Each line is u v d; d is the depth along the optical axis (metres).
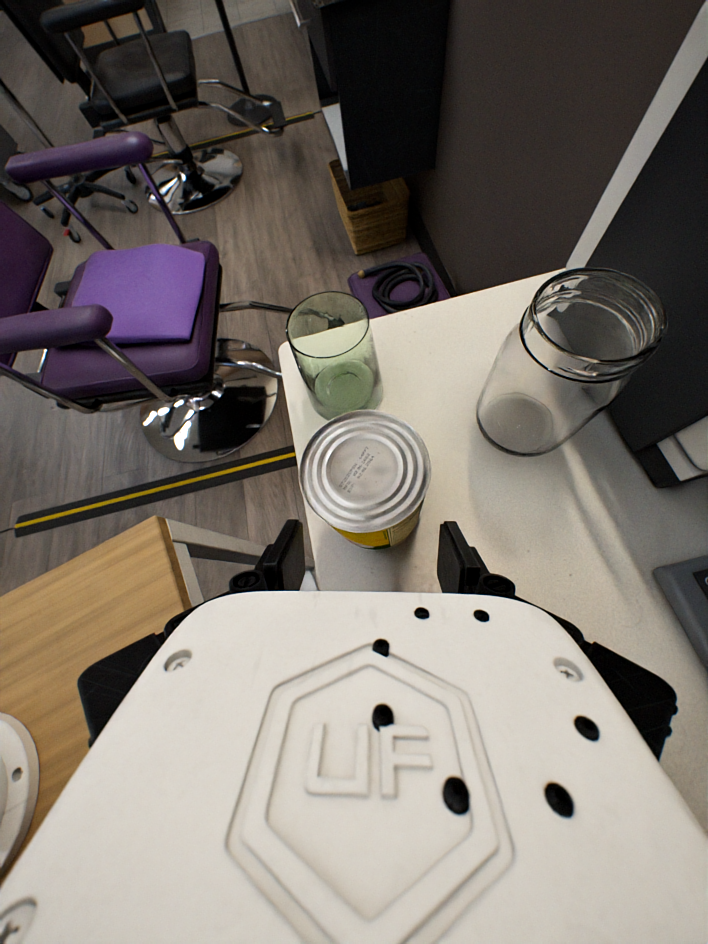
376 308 1.070
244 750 0.052
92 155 0.779
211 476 1.183
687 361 0.198
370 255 1.510
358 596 0.087
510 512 0.266
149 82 1.360
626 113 0.476
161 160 1.692
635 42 0.441
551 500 0.266
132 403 1.144
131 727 0.057
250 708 0.059
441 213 1.199
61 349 0.852
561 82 0.569
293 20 2.475
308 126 1.943
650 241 0.202
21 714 0.279
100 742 0.056
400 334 0.341
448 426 0.298
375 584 0.257
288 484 1.153
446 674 0.065
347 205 1.640
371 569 0.262
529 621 0.079
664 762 0.203
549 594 0.242
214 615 0.081
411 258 1.140
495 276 0.944
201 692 0.062
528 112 0.661
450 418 0.301
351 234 1.426
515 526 0.262
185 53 1.431
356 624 0.077
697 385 0.196
